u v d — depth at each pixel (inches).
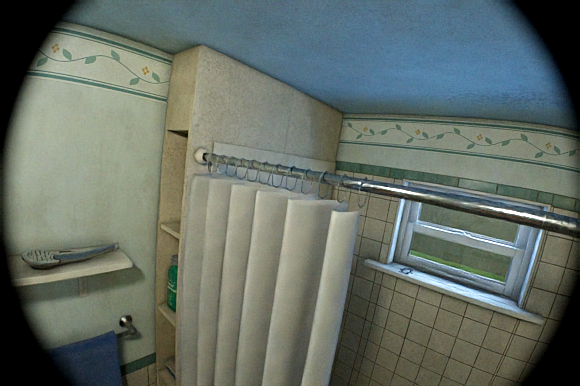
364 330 52.52
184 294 28.45
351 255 18.19
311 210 19.48
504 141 37.21
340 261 17.11
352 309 54.19
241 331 22.02
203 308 26.12
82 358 26.07
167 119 32.43
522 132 35.53
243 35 24.29
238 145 34.57
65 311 26.86
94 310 29.71
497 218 12.96
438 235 46.74
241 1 18.30
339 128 54.48
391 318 49.00
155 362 37.92
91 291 29.17
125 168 30.14
